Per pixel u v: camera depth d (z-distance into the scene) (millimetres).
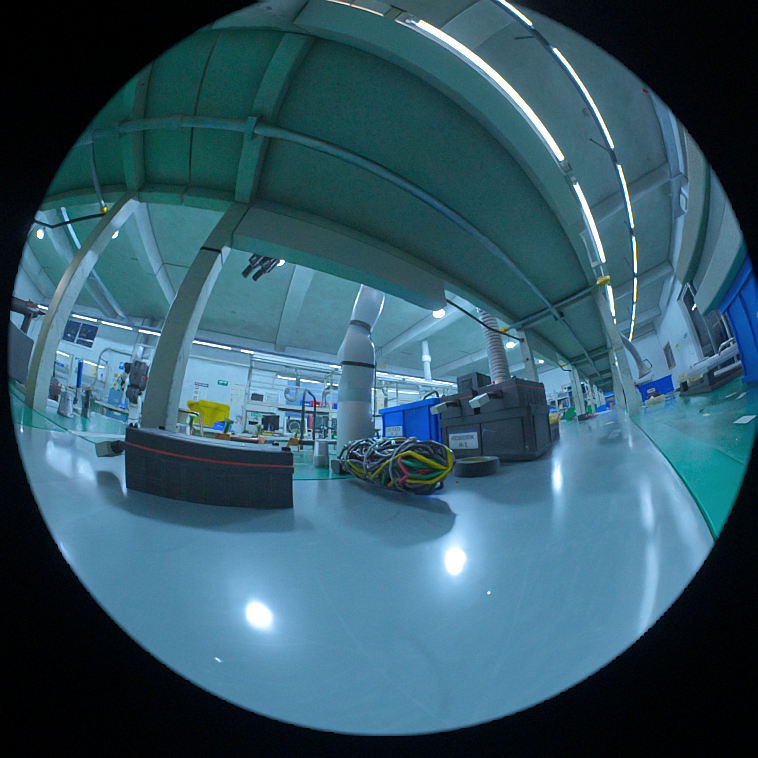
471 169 289
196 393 4253
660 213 1031
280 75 95
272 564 55
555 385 8169
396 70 123
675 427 95
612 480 85
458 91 103
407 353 6944
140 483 67
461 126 210
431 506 140
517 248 466
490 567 52
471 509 122
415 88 153
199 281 225
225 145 192
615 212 1389
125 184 129
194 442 105
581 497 85
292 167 276
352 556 71
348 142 246
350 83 143
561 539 53
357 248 412
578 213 219
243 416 2693
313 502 149
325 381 4000
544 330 907
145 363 1543
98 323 2556
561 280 557
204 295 240
